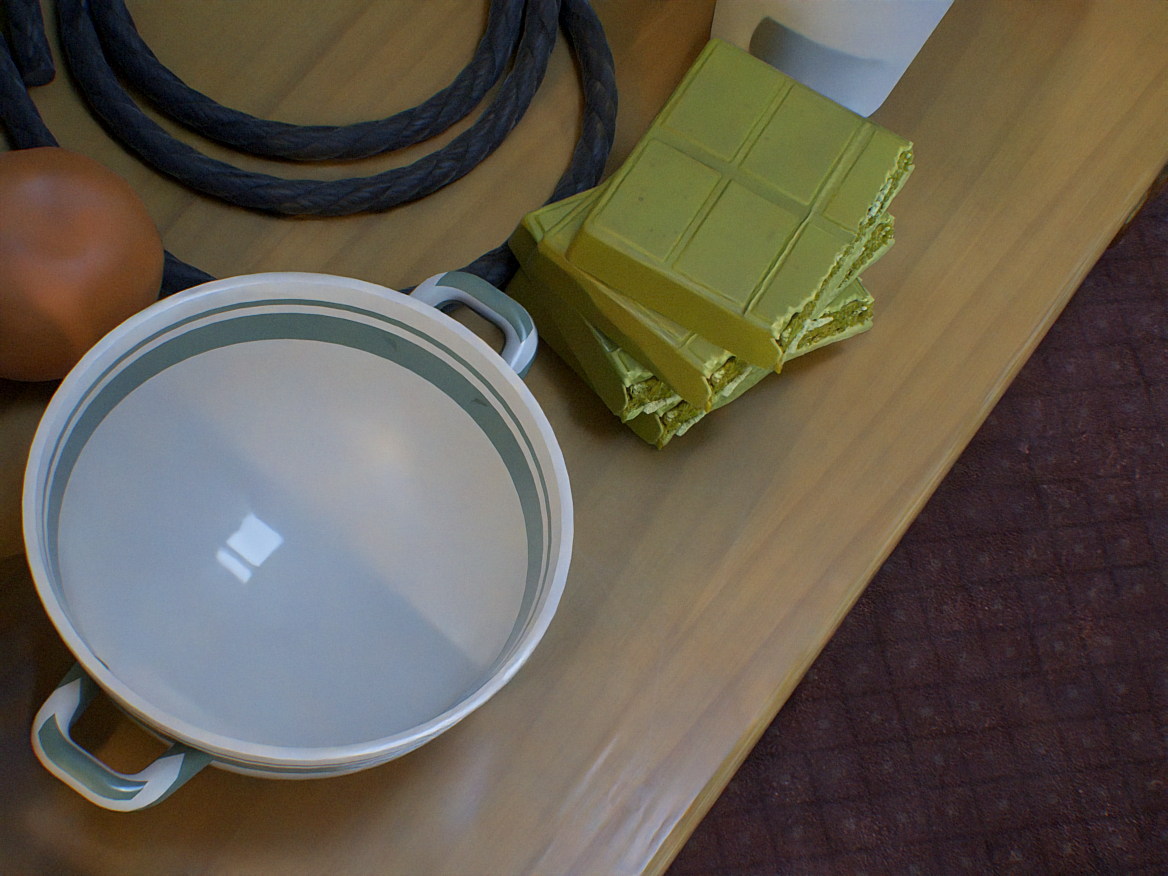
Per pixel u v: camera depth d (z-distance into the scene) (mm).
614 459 705
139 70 728
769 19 727
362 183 722
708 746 669
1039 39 801
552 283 687
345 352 658
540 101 758
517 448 641
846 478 714
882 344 737
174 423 657
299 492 671
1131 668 1729
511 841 647
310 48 753
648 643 680
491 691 595
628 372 682
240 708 636
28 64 723
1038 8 807
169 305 629
